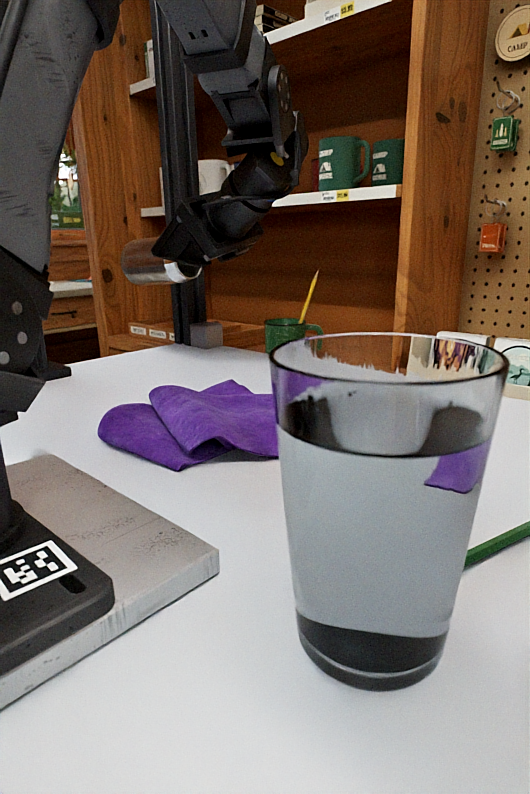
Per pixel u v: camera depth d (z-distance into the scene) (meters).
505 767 0.162
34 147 0.243
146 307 1.408
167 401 0.440
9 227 0.228
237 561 0.269
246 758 0.167
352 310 1.230
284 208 1.088
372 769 0.163
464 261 1.016
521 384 0.768
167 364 0.702
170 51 0.694
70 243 2.791
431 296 0.940
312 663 0.204
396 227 1.103
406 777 0.160
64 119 0.260
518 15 0.837
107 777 0.162
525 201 0.918
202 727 0.178
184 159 0.743
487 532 0.291
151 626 0.225
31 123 0.240
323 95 1.147
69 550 0.238
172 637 0.218
